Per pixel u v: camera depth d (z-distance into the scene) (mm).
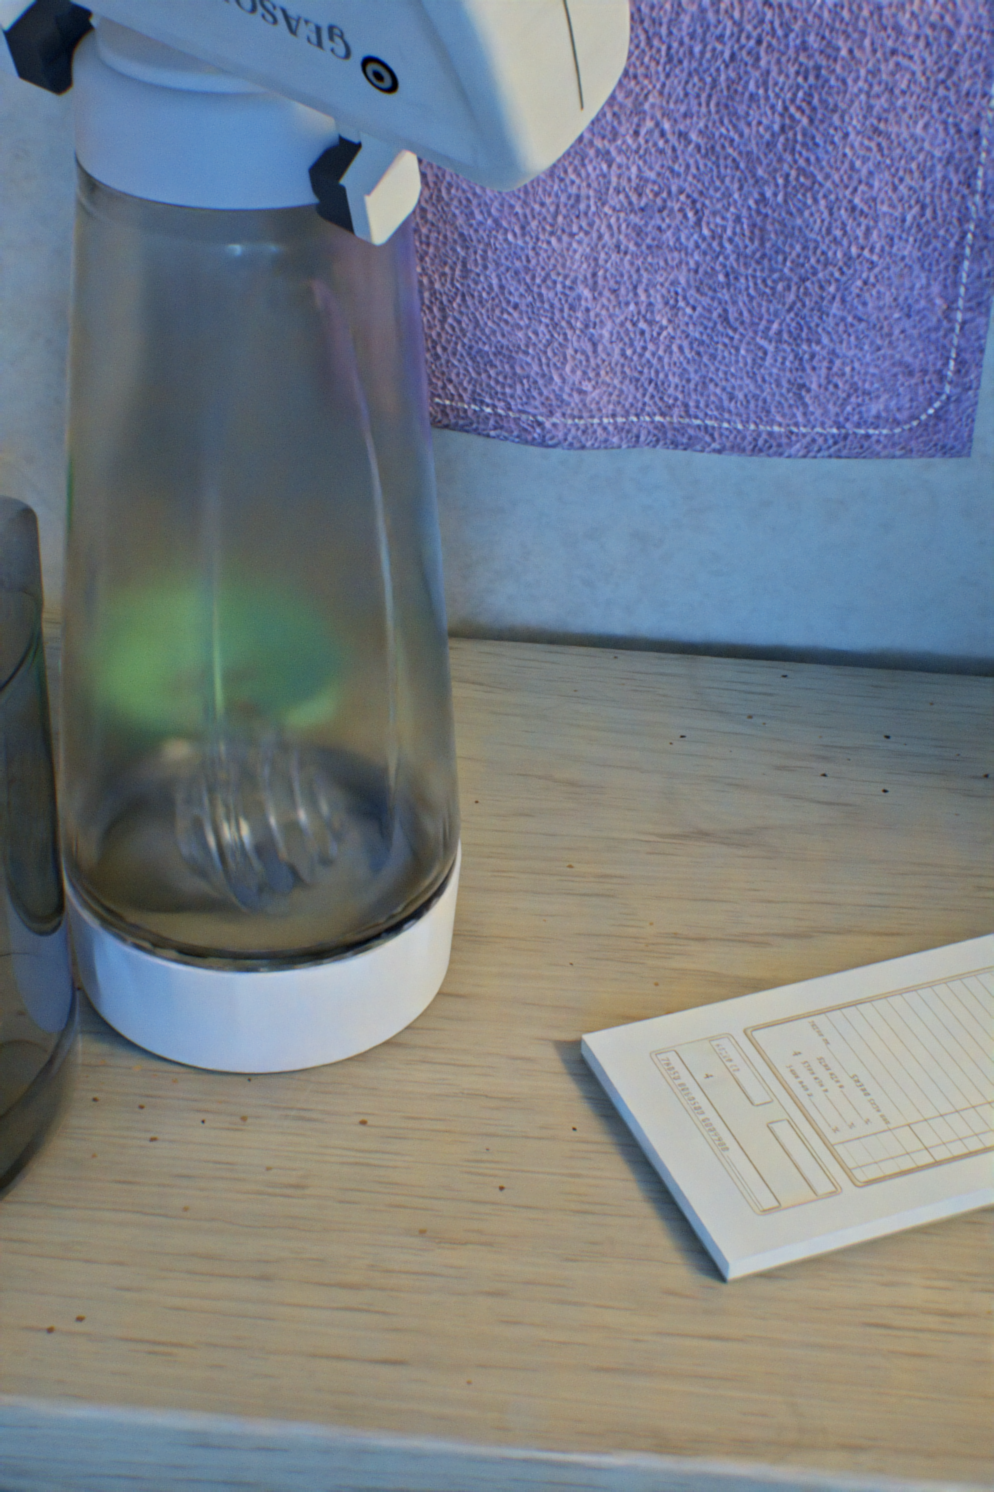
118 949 629
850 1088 634
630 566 819
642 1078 635
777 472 796
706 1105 627
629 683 800
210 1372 559
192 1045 636
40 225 772
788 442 721
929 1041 650
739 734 778
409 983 647
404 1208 603
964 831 739
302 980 622
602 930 695
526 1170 616
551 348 710
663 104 676
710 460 796
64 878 649
